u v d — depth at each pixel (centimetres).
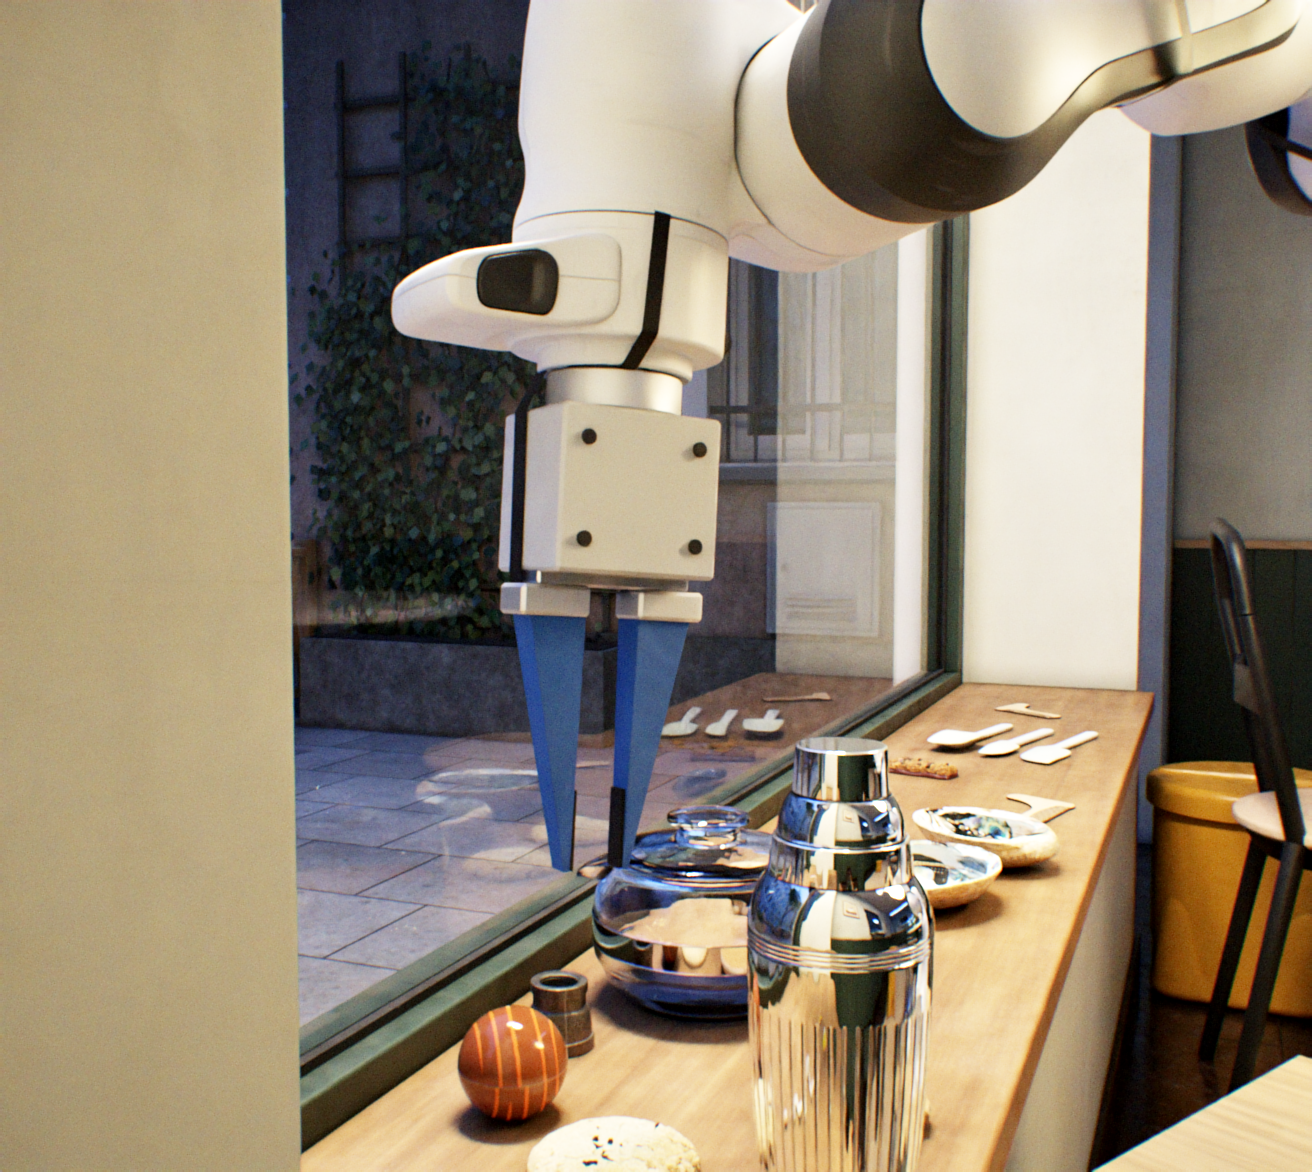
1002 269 256.4
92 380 18.2
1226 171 399.5
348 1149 74.8
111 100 18.4
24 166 17.1
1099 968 186.3
